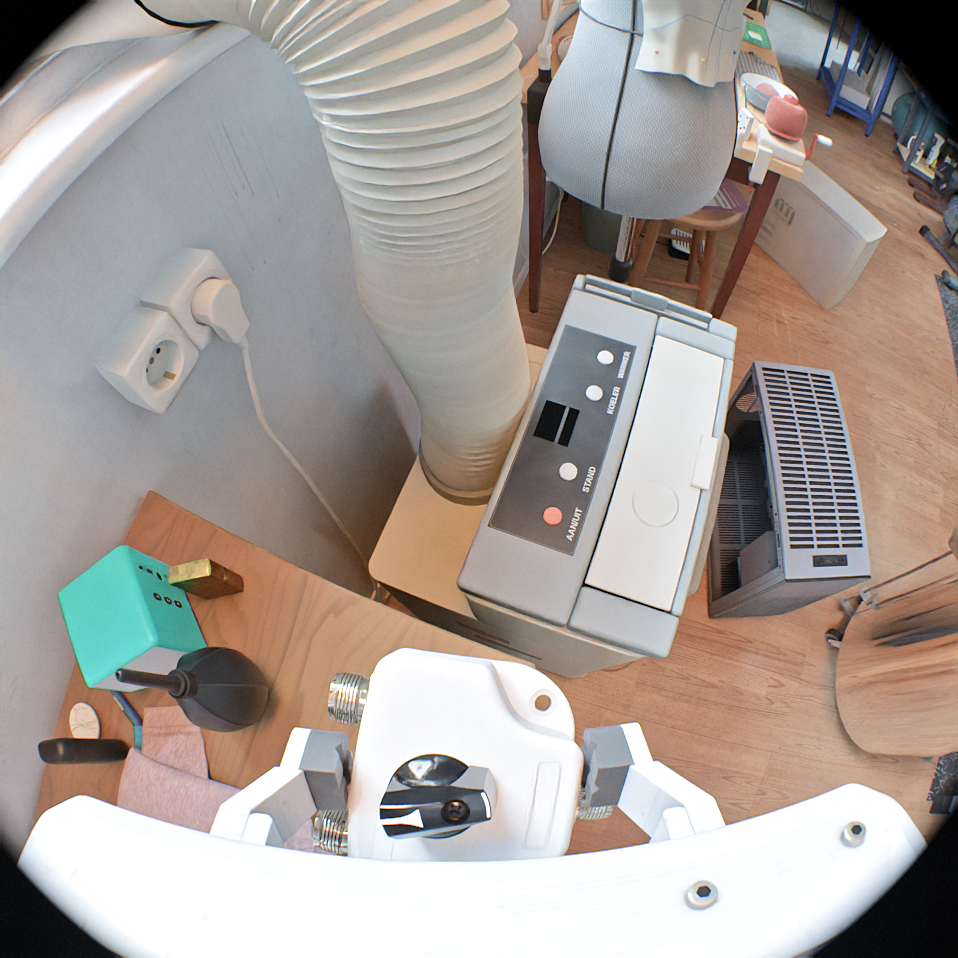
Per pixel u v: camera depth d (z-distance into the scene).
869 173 1.833
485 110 0.233
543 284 1.566
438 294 0.352
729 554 1.178
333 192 0.548
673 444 0.524
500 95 0.234
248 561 0.387
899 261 1.570
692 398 0.543
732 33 0.373
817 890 0.058
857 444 1.275
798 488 0.837
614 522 0.497
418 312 0.368
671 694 1.081
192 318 0.370
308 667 0.352
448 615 0.733
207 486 0.522
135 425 0.395
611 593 0.497
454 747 0.126
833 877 0.059
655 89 0.433
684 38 0.371
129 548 0.320
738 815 0.934
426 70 0.201
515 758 0.125
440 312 0.367
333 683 0.139
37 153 0.182
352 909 0.069
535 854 0.116
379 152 0.252
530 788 0.122
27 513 0.297
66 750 0.252
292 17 0.171
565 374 0.564
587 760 0.128
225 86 0.328
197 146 0.338
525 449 0.533
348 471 0.860
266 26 0.182
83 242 0.277
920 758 0.879
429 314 0.368
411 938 0.064
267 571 0.383
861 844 0.064
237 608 0.373
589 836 0.964
